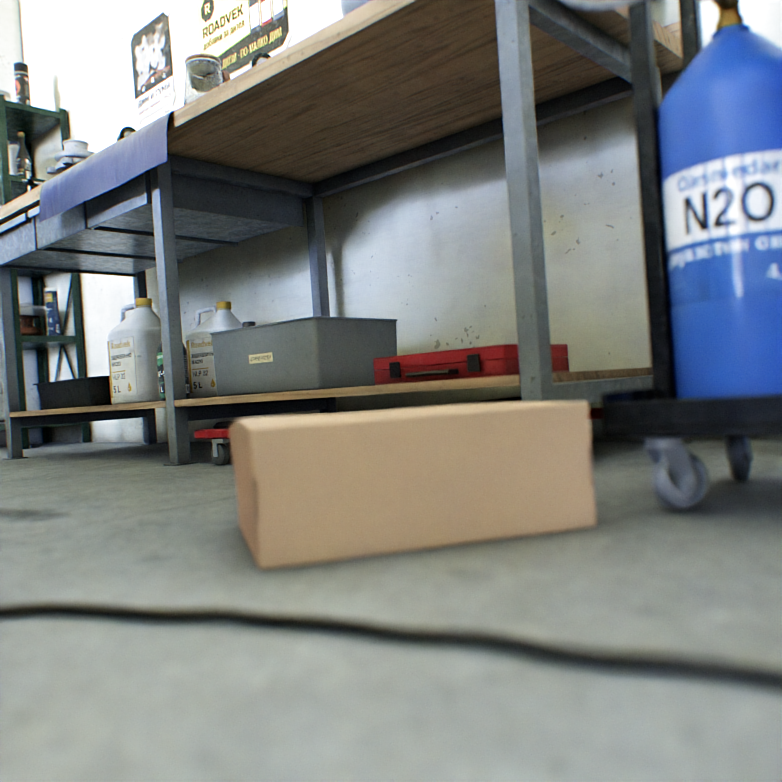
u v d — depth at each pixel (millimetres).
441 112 1810
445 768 315
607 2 796
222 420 2909
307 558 714
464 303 2099
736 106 823
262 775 320
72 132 3629
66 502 1318
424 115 1822
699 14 1068
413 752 331
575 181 1852
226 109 1701
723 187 833
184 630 531
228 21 2752
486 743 335
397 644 472
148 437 3087
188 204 2054
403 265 2244
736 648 427
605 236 1806
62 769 337
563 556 674
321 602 578
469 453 760
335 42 1413
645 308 1748
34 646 518
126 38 3249
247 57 2688
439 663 435
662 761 309
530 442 778
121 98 3302
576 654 415
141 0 3152
